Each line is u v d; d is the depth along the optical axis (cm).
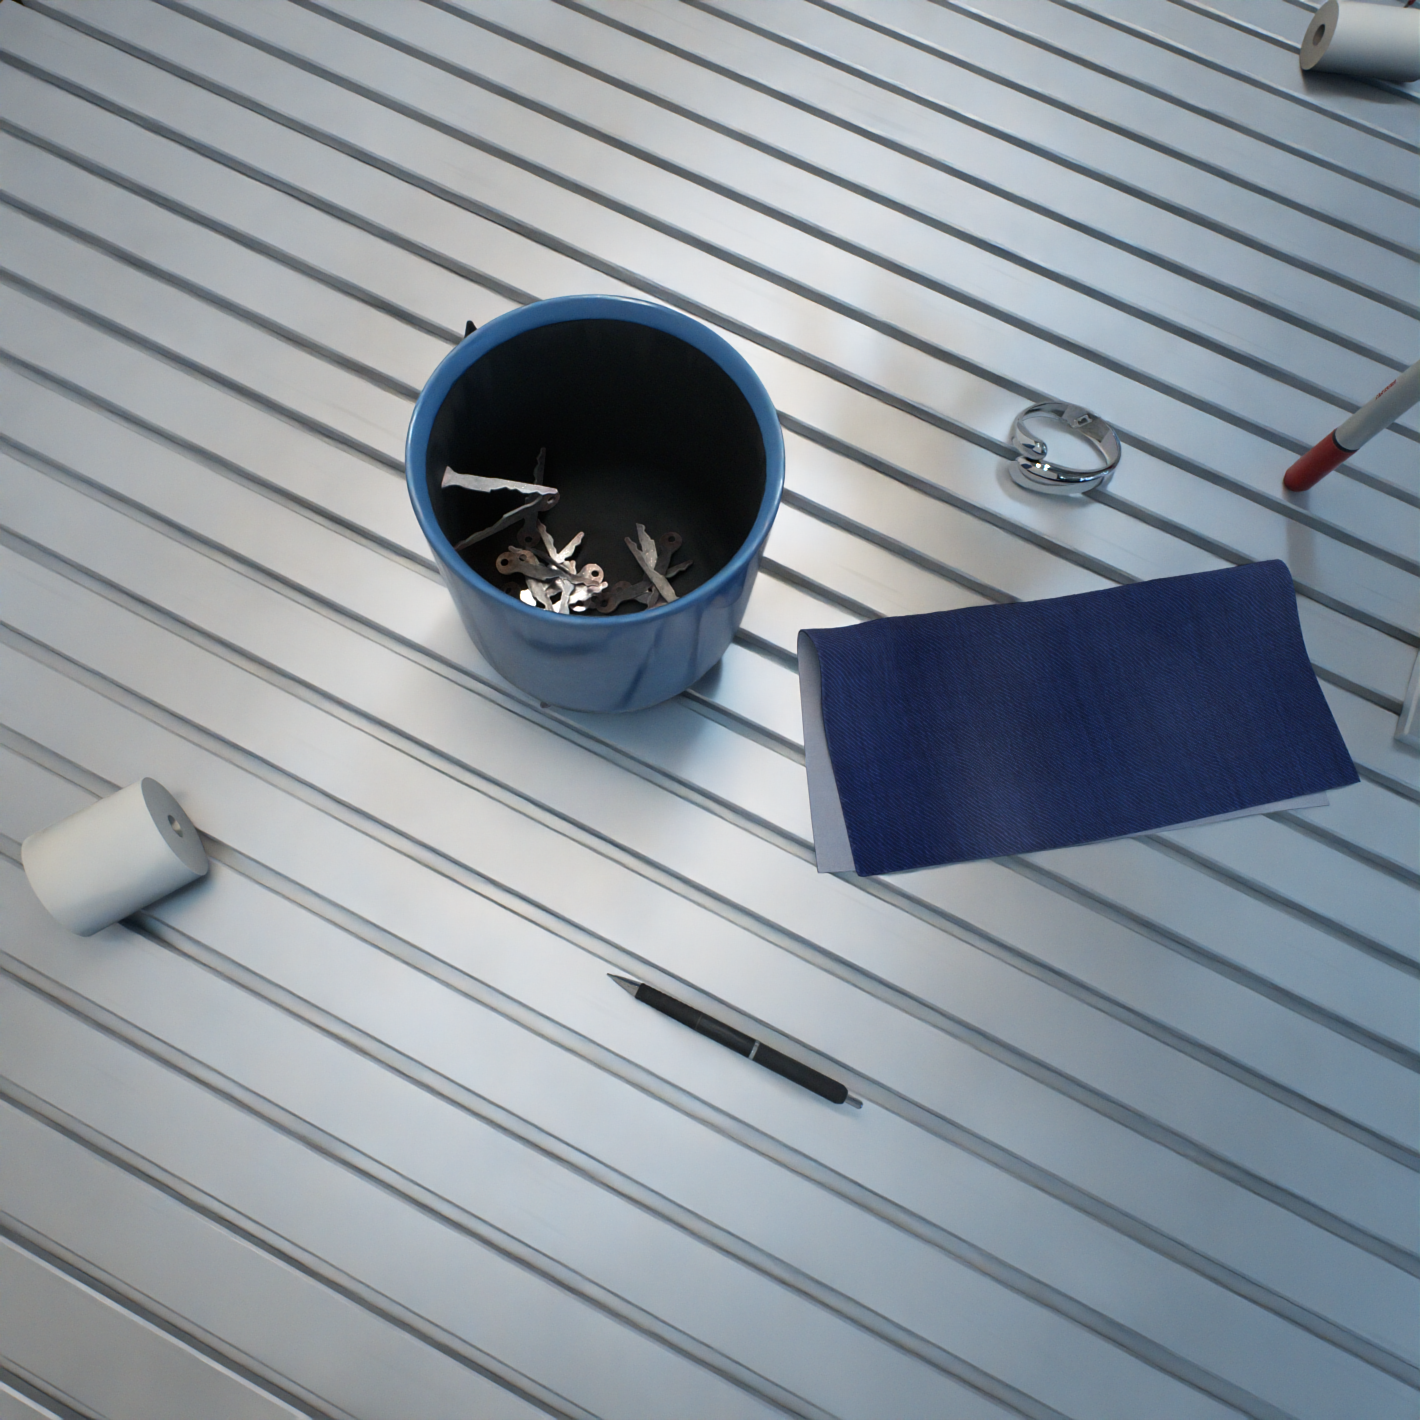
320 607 57.3
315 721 54.0
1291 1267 48.7
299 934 50.7
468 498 49.9
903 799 54.2
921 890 53.2
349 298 62.2
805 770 54.8
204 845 52.9
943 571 59.7
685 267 64.4
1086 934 53.0
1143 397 63.4
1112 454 61.2
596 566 55.9
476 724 54.5
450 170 65.6
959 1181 49.0
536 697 50.3
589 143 67.0
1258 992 52.7
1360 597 60.0
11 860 51.0
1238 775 55.8
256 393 60.0
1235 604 57.8
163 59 67.2
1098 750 55.8
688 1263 47.2
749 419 44.3
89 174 63.8
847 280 64.8
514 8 70.2
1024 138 69.4
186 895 50.9
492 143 66.6
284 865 51.6
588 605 55.0
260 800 52.6
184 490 57.6
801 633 56.5
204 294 62.5
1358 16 69.0
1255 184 69.5
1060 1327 47.3
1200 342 65.8
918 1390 46.2
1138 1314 47.7
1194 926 53.5
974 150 68.7
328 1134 48.1
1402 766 56.9
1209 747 56.2
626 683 46.3
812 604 57.8
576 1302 46.5
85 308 61.0
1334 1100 51.2
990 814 54.3
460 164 65.8
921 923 52.7
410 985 50.2
